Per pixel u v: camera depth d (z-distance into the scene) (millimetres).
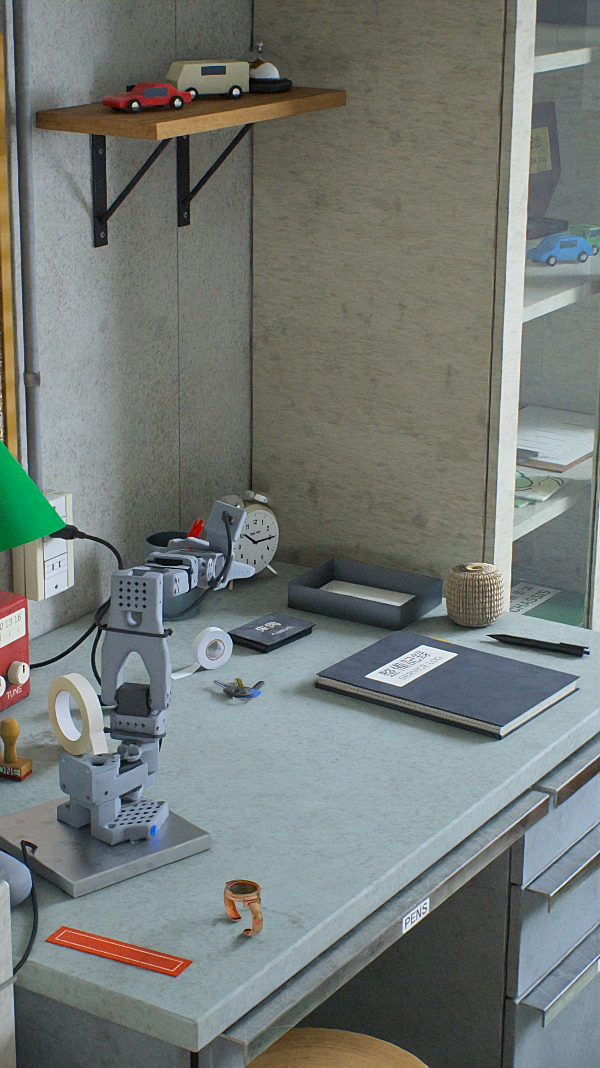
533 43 2666
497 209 2704
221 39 2779
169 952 1909
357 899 2014
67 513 2603
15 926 1952
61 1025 1904
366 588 2827
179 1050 1839
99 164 2598
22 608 2426
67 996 1875
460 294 2761
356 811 2191
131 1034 1858
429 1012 2505
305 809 2194
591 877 2566
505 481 2830
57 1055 1918
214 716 2425
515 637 2647
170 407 2833
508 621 2730
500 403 2774
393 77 2730
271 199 2883
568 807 2461
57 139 2528
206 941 1929
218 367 2914
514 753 2334
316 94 2679
